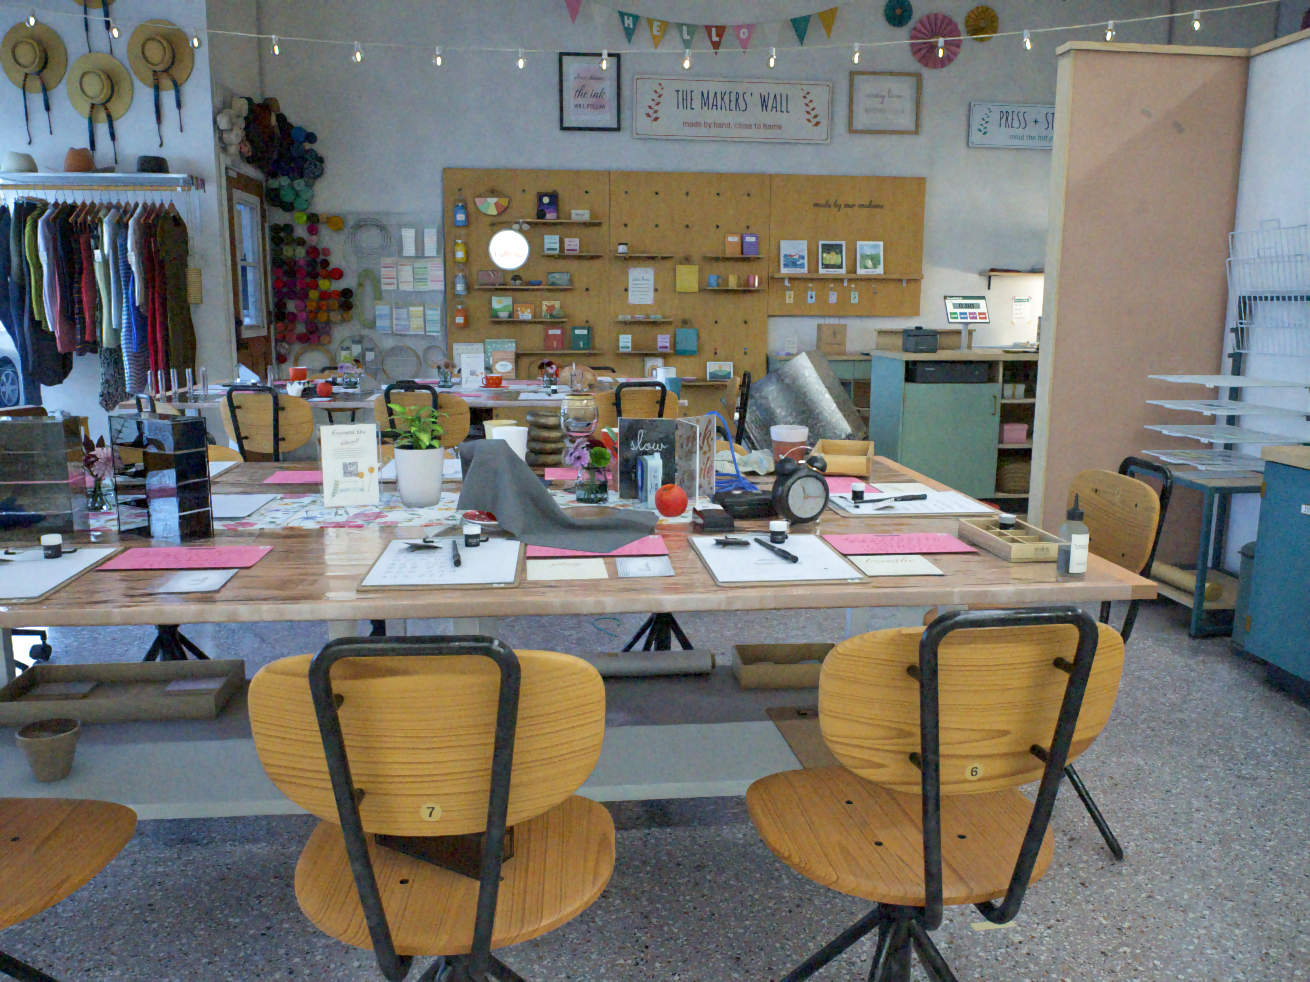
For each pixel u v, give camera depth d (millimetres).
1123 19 7930
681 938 1962
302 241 7518
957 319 6031
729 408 5425
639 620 3936
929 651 1123
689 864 2223
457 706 1101
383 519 2059
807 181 7847
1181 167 4113
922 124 7915
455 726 1108
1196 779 2626
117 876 2153
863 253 7972
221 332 6520
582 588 1576
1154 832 2361
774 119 7775
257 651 3557
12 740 2188
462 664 1087
